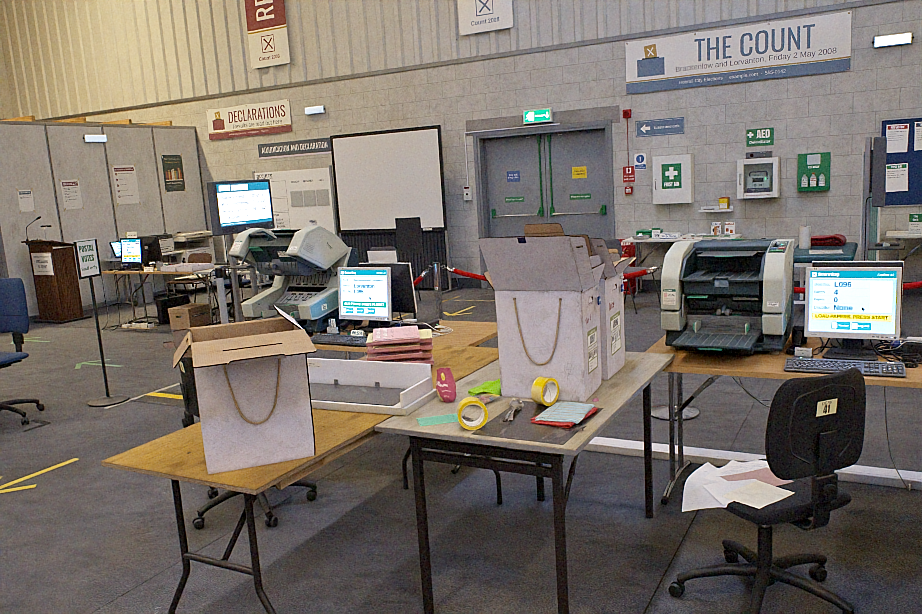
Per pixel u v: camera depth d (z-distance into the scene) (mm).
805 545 3273
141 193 12312
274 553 3502
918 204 8424
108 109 14148
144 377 7035
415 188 11010
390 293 4529
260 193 7837
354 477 4341
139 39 13533
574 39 9919
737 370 3337
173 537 3730
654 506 3735
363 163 11350
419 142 10843
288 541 3611
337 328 4646
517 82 10352
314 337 4523
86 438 5354
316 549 3515
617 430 4837
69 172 11218
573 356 2882
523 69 10279
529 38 10204
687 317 3781
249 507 2476
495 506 3848
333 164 11608
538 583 3106
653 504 3758
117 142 11902
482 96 10628
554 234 2944
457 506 3876
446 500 3956
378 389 3126
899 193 8490
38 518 4054
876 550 3196
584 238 2658
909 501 3618
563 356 2897
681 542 3372
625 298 9183
